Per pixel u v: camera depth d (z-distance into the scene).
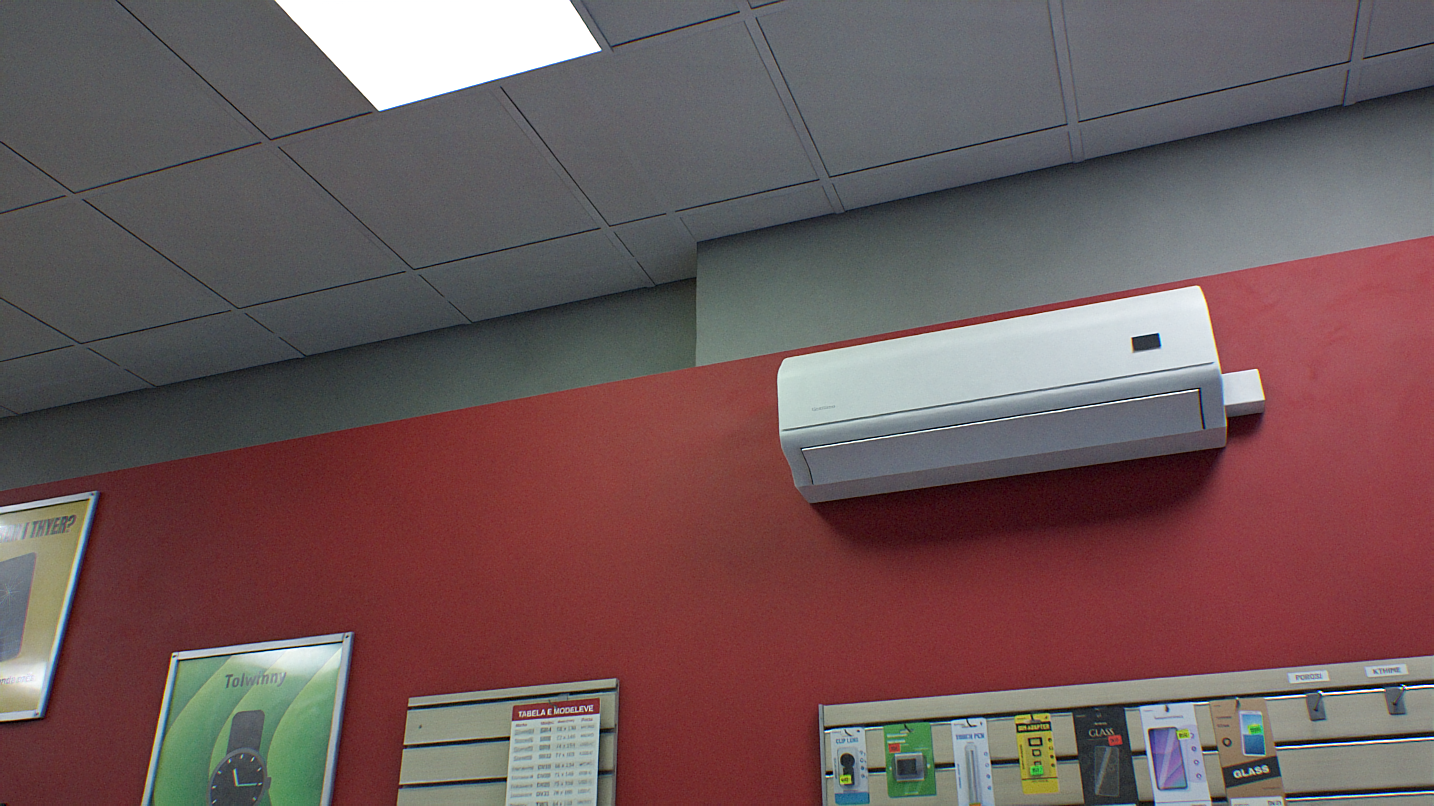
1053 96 2.668
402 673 2.762
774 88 2.638
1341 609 2.133
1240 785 1.966
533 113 2.708
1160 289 2.514
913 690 2.337
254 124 2.755
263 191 2.965
